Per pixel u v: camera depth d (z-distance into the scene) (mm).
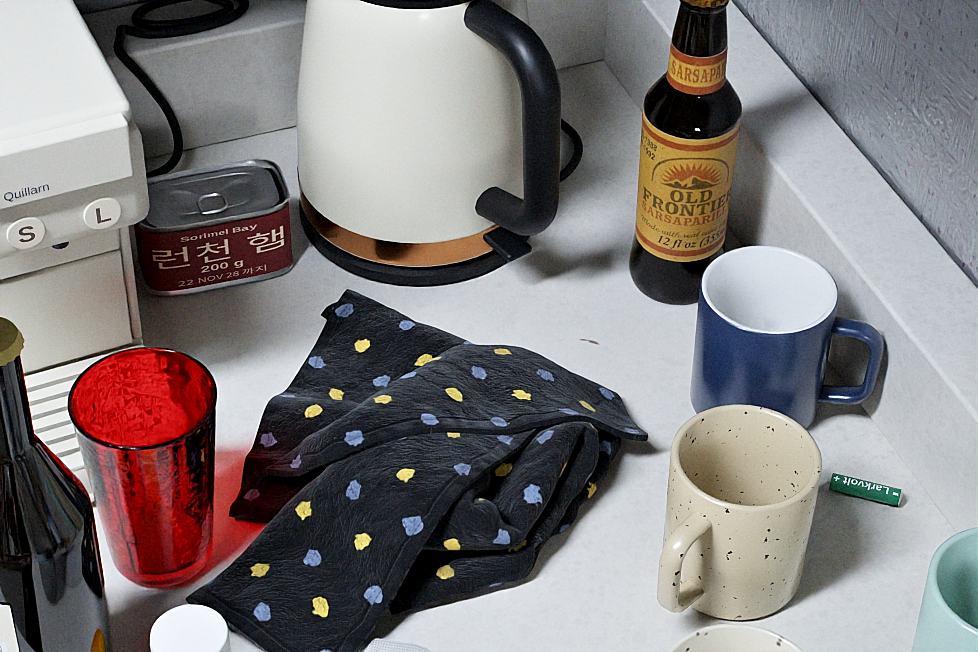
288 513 1211
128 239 1258
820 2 1380
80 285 1258
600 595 1207
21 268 1229
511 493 1215
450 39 1293
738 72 1434
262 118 1515
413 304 1390
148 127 1483
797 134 1383
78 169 1121
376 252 1388
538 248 1435
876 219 1319
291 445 1272
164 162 1499
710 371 1277
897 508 1261
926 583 1105
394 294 1398
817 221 1320
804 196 1335
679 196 1330
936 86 1267
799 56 1427
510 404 1255
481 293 1400
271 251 1392
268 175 1398
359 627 1168
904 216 1322
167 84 1466
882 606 1204
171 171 1492
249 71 1485
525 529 1197
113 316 1284
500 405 1254
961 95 1242
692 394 1313
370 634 1168
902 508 1261
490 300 1394
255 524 1244
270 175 1398
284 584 1183
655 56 1501
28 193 1117
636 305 1393
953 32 1234
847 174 1353
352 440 1212
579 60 1589
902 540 1242
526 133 1279
